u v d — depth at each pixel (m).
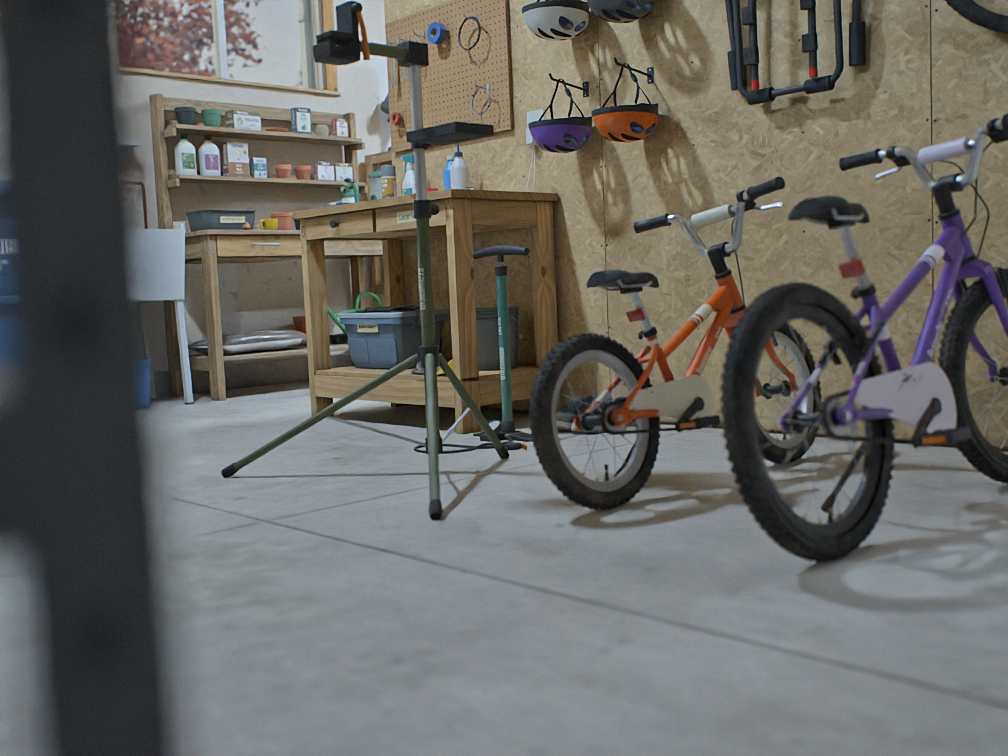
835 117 3.161
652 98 3.643
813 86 3.117
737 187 3.429
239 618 1.704
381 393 4.044
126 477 0.257
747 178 3.399
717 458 3.000
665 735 1.198
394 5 4.599
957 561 1.849
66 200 0.245
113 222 0.253
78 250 0.247
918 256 3.016
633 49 3.683
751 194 2.676
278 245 5.478
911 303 3.043
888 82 3.033
